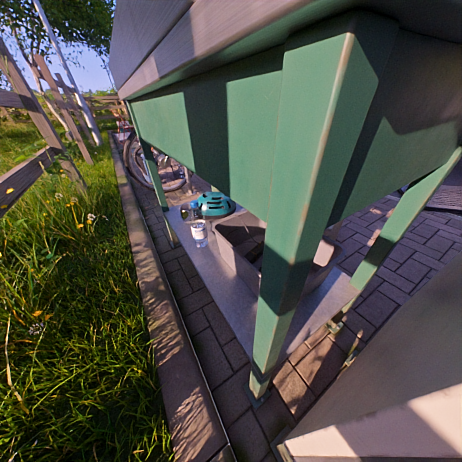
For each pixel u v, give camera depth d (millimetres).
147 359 583
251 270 494
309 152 105
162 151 524
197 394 514
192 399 506
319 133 96
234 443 498
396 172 204
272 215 157
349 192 164
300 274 183
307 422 250
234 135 185
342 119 95
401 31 96
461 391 57
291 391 581
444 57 133
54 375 568
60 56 3156
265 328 267
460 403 59
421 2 69
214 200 913
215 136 220
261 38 98
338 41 76
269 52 118
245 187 202
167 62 190
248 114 156
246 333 474
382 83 109
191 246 775
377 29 77
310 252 167
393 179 211
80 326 660
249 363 649
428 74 133
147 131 621
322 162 105
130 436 432
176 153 399
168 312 723
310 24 83
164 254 1149
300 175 116
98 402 494
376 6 70
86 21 5589
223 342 710
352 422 114
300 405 554
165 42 177
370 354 263
